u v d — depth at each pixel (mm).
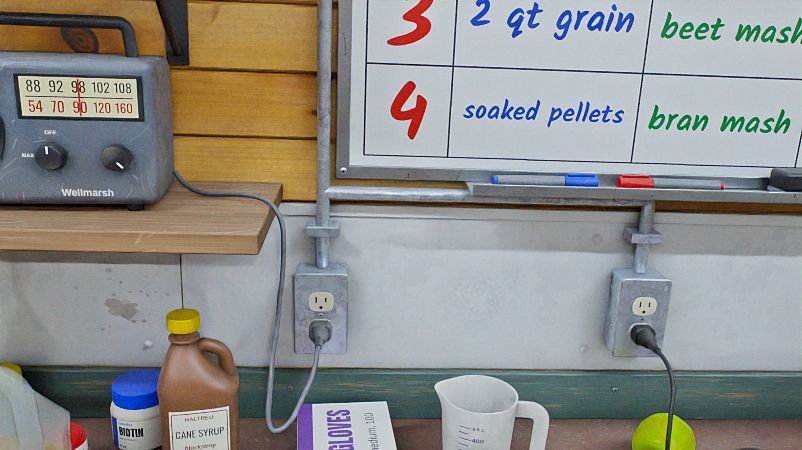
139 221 743
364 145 924
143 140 748
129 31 762
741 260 1014
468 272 993
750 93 936
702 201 988
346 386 1016
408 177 935
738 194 905
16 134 730
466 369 1034
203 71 901
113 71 725
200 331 994
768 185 969
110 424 991
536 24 894
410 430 1008
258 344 1005
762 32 914
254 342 1003
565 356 1040
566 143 940
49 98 723
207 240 717
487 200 939
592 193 893
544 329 1026
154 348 997
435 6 880
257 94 910
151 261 960
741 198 907
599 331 1032
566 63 910
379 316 1004
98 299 971
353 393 1019
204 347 846
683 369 1058
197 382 827
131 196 763
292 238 963
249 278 976
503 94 916
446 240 978
